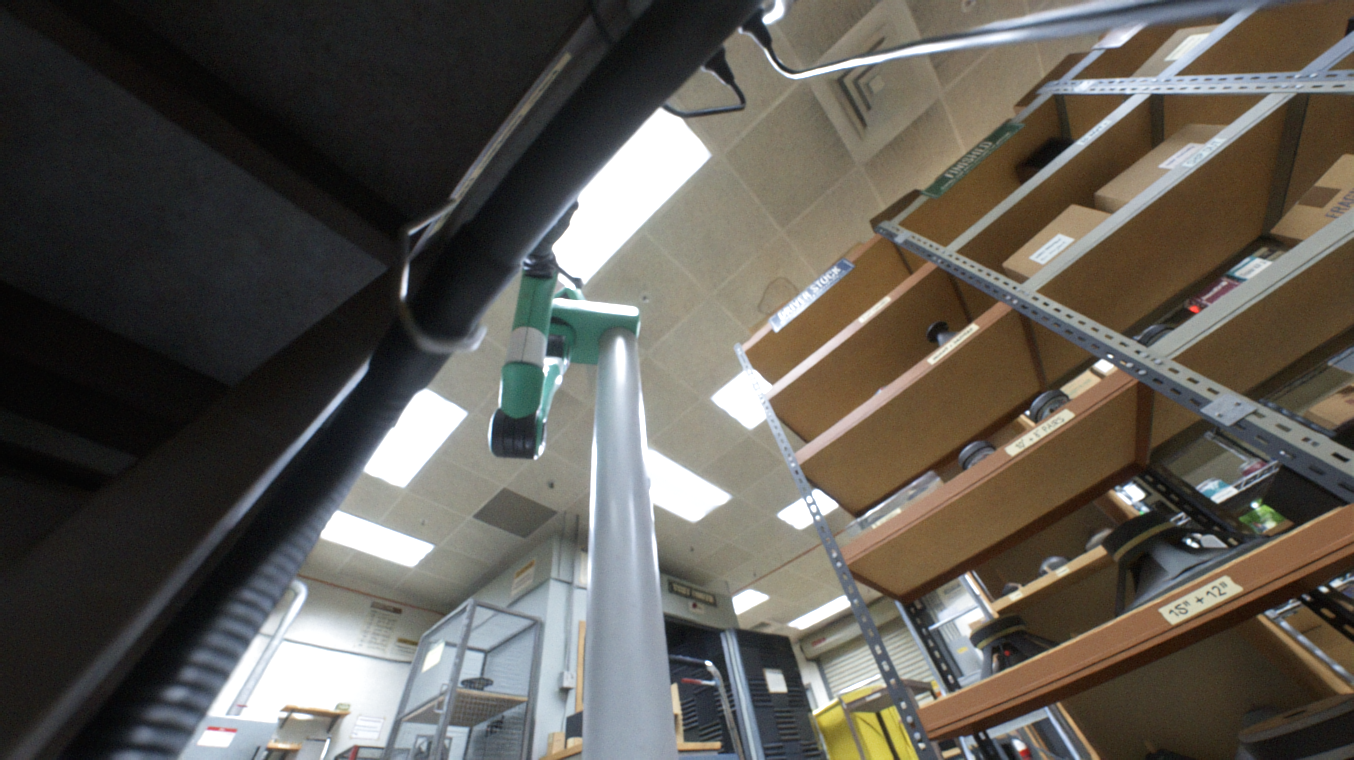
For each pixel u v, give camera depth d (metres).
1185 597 0.576
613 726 0.421
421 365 0.211
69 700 0.094
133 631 0.114
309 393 0.200
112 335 0.386
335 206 0.317
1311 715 0.520
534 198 0.172
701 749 2.431
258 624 0.152
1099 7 0.088
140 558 0.117
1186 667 1.529
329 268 0.398
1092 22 0.089
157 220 0.339
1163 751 1.335
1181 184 0.976
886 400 1.235
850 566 1.119
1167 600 0.590
